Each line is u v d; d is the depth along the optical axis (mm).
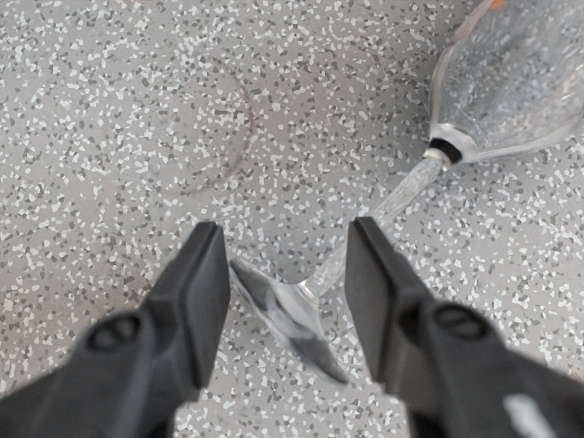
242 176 139
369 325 72
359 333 83
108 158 139
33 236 136
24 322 132
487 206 138
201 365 67
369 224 85
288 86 143
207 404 130
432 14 146
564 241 137
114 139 140
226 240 136
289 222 137
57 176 138
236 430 129
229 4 146
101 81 143
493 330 50
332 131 141
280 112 142
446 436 55
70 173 138
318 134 141
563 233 137
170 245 136
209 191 138
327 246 136
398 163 140
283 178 139
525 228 137
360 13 146
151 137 140
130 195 138
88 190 138
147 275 134
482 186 139
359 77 143
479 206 138
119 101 142
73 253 135
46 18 145
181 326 60
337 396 130
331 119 141
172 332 59
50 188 138
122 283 134
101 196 138
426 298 66
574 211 138
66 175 138
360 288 80
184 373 61
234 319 133
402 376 58
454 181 139
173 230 136
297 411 129
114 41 144
